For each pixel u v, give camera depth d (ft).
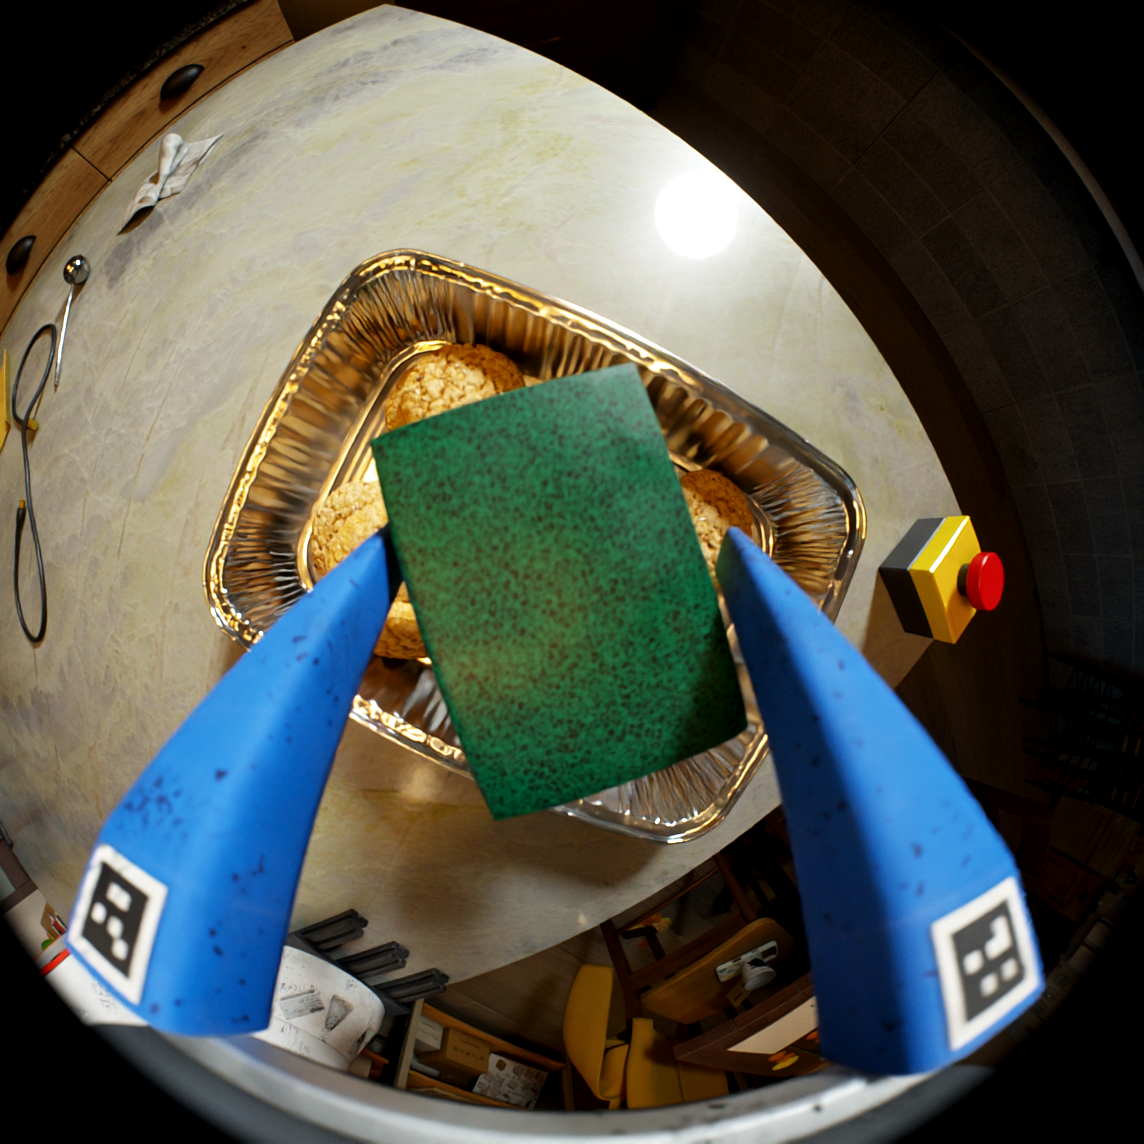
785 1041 1.234
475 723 0.284
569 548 0.295
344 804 0.759
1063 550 3.212
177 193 0.613
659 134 0.740
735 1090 4.312
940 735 3.851
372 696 0.604
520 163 0.721
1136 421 1.350
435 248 0.721
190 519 0.704
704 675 0.298
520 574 0.291
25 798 0.614
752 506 0.792
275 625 0.216
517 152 0.718
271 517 0.635
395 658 0.725
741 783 0.638
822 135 2.687
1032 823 1.207
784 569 0.748
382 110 0.671
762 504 0.780
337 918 0.743
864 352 0.806
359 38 0.610
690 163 0.751
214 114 0.579
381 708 0.596
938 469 0.838
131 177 0.553
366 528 0.582
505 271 0.737
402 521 0.287
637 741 0.292
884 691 0.175
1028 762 4.239
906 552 0.772
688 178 0.753
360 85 0.649
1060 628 3.664
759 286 0.778
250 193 0.656
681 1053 1.201
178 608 0.709
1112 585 2.402
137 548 0.690
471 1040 3.147
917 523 0.816
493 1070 2.958
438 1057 2.670
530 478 0.295
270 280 0.690
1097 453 2.101
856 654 0.200
